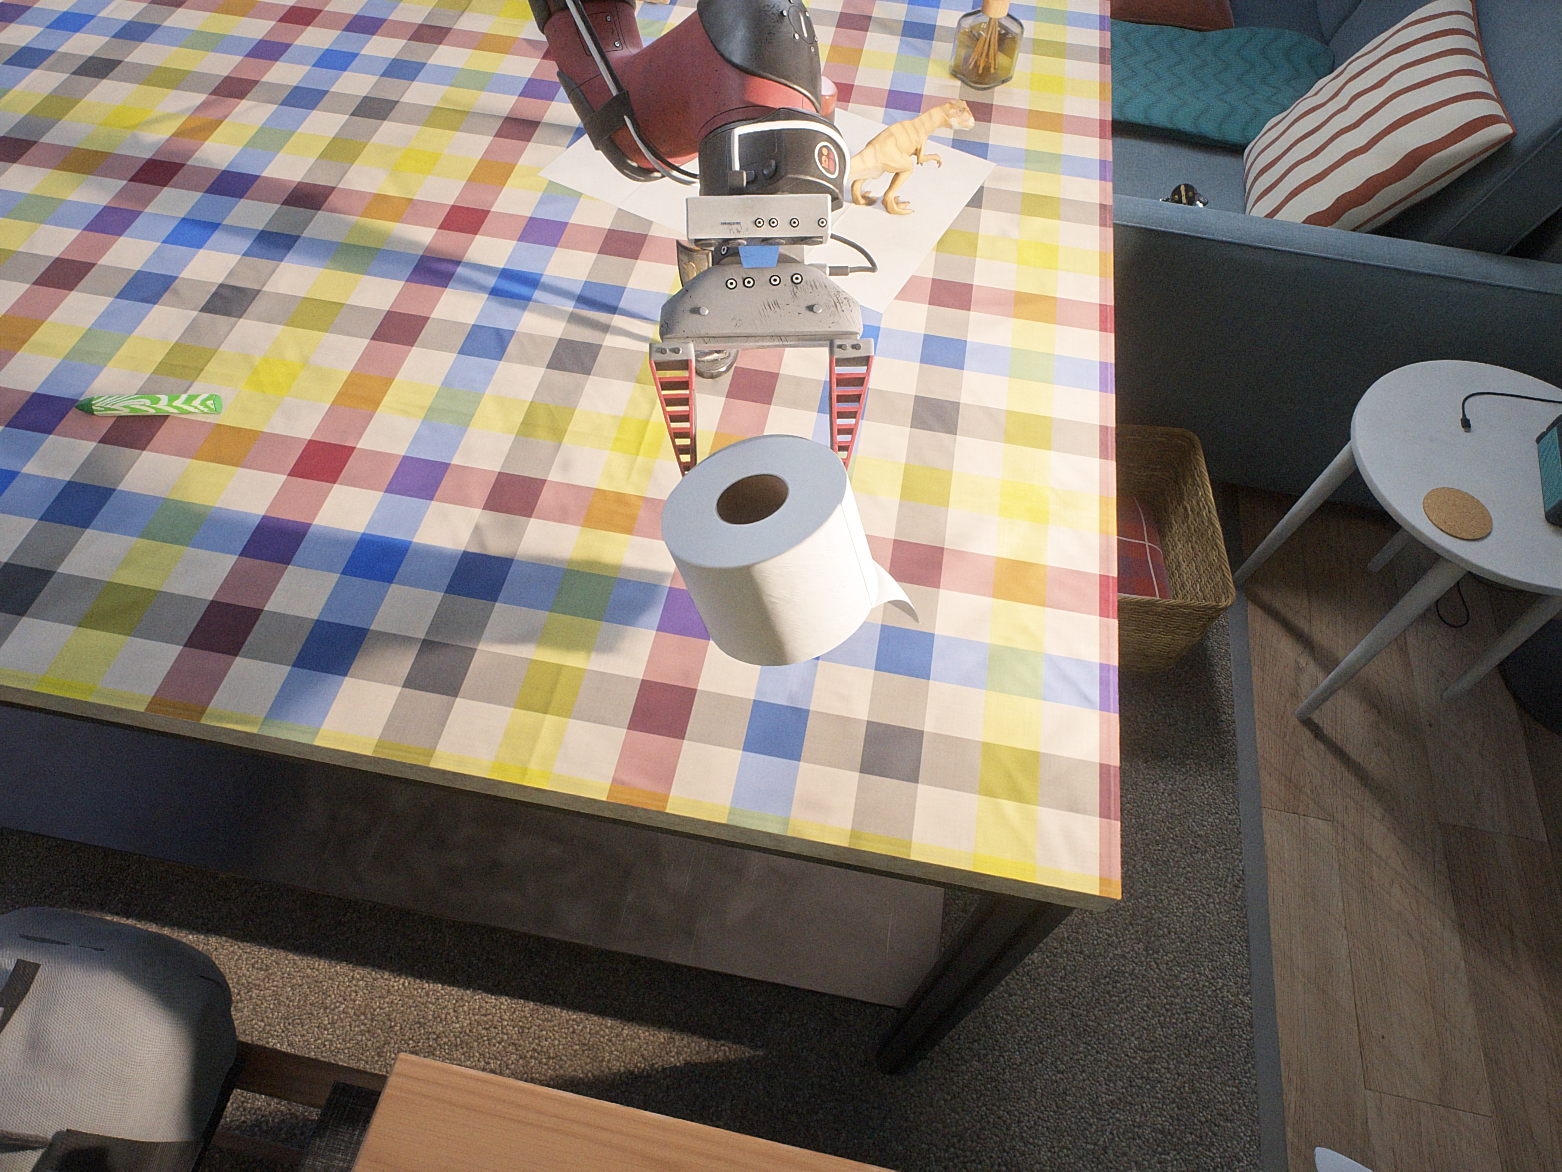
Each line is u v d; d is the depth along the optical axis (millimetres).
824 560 586
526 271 982
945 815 684
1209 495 1728
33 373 878
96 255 969
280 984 1462
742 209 610
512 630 752
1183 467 1846
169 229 995
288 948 1491
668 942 1293
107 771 1391
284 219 1011
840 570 601
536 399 886
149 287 947
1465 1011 1512
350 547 788
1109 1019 1484
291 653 733
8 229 985
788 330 671
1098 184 1105
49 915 842
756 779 693
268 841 1345
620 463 849
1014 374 930
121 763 1398
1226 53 2103
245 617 748
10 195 1014
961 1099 1415
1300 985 1523
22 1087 735
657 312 957
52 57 1158
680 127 729
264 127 1099
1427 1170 1390
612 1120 660
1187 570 1784
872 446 872
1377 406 1526
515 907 1310
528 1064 1417
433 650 739
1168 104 1984
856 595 623
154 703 706
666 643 751
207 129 1092
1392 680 1837
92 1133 738
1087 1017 1484
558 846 1358
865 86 1197
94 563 770
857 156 984
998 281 1004
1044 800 693
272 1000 1450
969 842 674
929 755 709
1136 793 1689
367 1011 1447
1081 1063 1448
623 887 1331
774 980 1273
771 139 645
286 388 881
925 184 1091
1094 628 775
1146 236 1598
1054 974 1517
